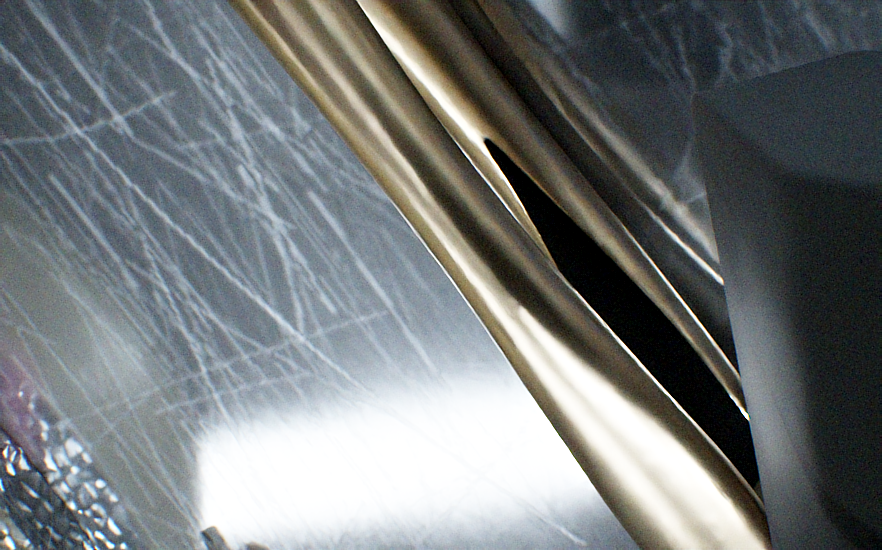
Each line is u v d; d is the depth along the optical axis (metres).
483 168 0.193
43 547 0.251
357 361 0.225
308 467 0.239
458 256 0.169
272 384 0.232
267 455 0.240
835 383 0.065
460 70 0.186
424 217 0.168
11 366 0.247
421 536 0.239
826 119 0.068
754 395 0.093
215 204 0.218
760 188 0.066
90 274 0.232
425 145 0.165
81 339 0.239
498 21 0.191
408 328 0.219
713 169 0.084
